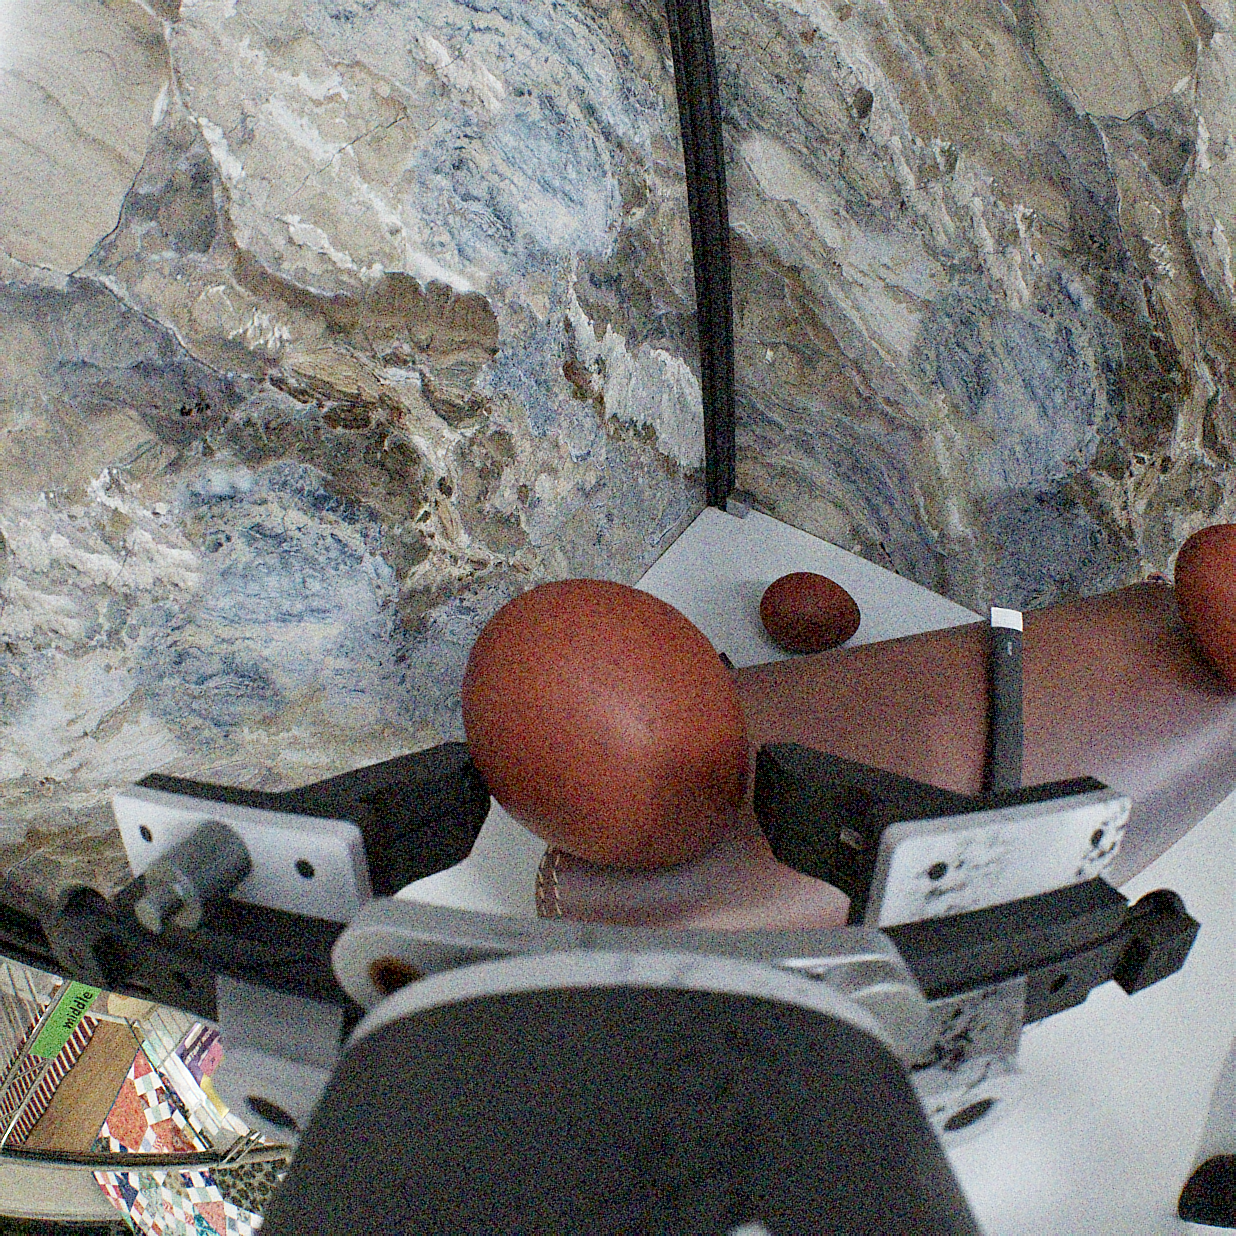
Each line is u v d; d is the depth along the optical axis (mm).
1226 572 123
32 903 160
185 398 169
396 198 194
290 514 231
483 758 114
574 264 291
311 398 214
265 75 119
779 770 120
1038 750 153
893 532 456
